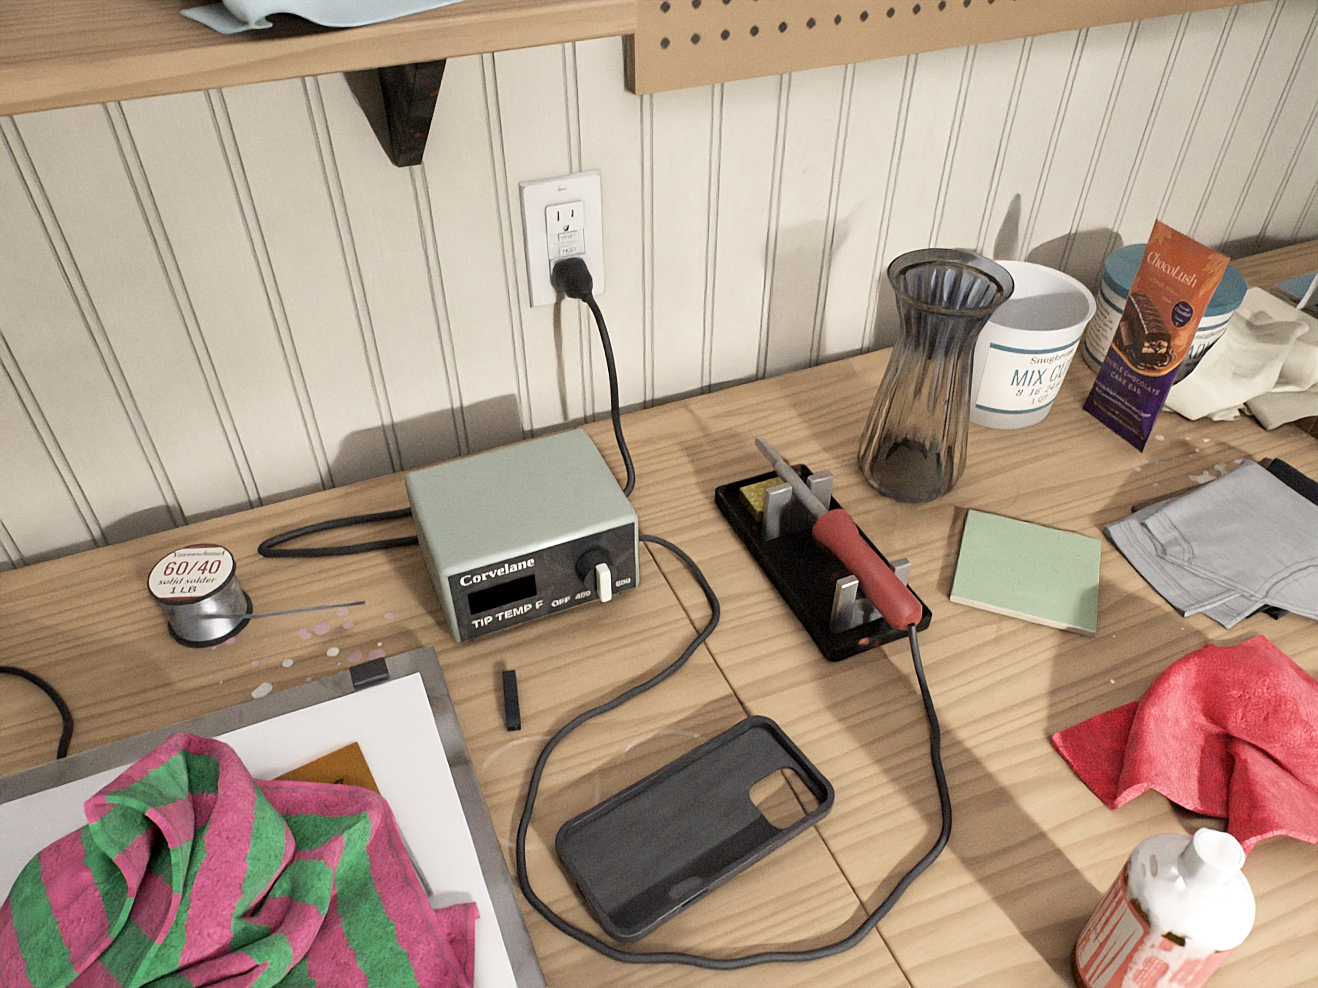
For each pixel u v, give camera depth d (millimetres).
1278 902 587
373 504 857
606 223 849
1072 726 676
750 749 661
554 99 764
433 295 826
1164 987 490
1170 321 831
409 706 668
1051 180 1027
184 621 721
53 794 617
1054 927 576
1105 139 1022
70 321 722
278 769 631
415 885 555
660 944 568
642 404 992
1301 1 1012
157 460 818
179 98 662
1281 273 1166
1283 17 1016
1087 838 618
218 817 534
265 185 718
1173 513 815
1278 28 1023
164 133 671
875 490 870
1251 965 559
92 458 794
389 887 556
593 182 815
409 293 816
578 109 777
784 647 735
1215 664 651
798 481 795
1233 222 1189
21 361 726
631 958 557
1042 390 906
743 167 869
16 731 679
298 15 516
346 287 791
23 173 653
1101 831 622
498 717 688
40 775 630
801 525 819
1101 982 521
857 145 903
